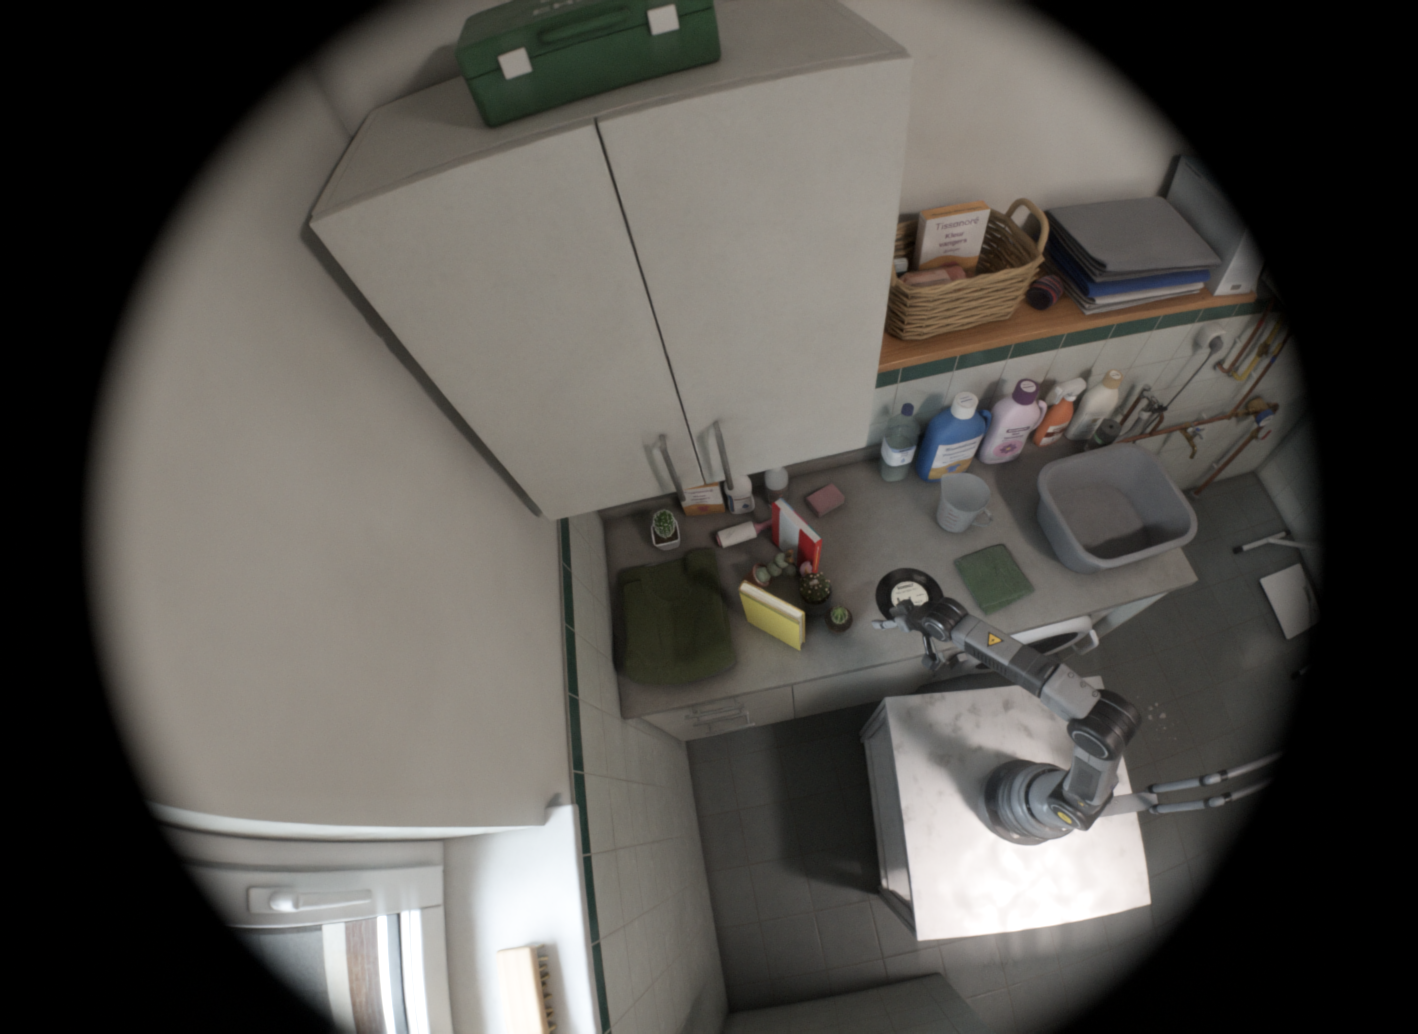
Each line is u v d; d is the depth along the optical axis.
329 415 0.568
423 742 0.602
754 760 2.106
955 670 1.966
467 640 0.758
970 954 1.663
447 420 0.847
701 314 0.706
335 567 0.530
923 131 0.828
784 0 0.599
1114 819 1.185
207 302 0.415
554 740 0.965
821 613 1.411
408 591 0.648
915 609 0.980
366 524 0.596
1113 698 0.709
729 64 0.504
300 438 0.516
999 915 1.140
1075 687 0.736
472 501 0.873
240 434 0.438
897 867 1.722
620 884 1.069
